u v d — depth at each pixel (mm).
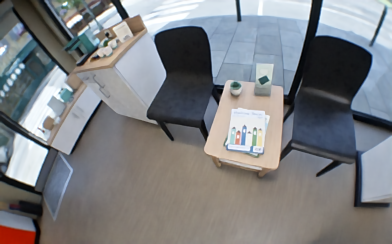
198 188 1071
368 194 498
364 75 440
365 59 392
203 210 967
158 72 1164
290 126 1131
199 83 1027
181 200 1047
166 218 987
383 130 727
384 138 690
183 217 967
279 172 967
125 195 1167
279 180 936
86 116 1824
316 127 643
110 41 825
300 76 924
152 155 1333
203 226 899
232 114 852
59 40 1432
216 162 989
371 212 472
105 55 823
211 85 975
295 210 778
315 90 711
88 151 1600
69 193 1311
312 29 592
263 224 800
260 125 767
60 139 1445
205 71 997
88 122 1925
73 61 1809
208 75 995
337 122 610
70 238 954
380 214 407
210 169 1132
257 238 754
